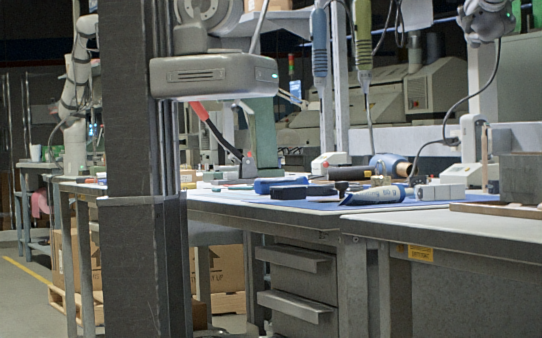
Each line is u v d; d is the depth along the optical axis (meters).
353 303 2.190
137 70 2.525
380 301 2.045
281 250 2.448
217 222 2.900
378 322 2.255
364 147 3.835
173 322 2.663
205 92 2.484
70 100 5.427
